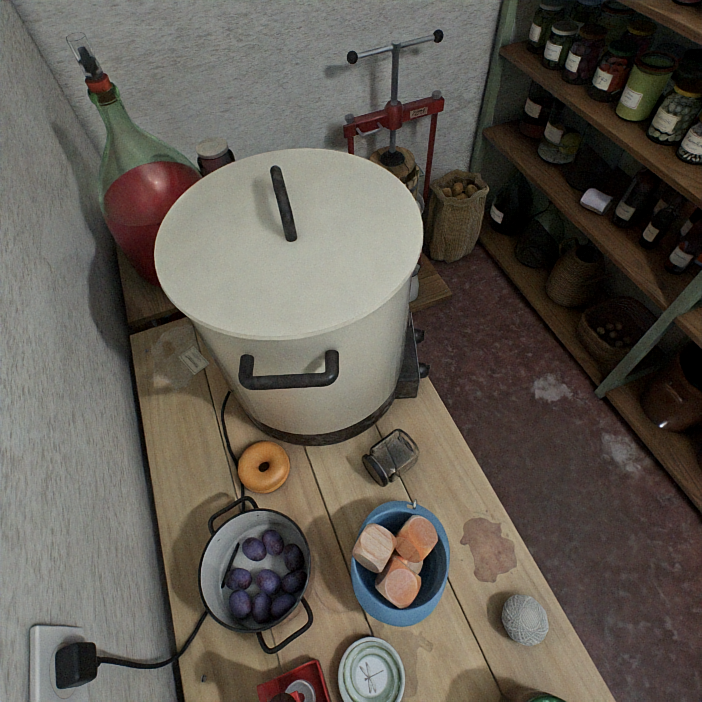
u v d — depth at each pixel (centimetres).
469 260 228.4
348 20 146.5
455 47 167.3
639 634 139.4
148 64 135.4
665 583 146.5
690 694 130.9
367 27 150.4
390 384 79.2
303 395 66.6
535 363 193.7
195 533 77.8
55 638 45.6
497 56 170.6
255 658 67.5
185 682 66.3
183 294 56.0
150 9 125.5
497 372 192.2
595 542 154.2
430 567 70.6
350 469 82.6
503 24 162.0
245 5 133.0
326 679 65.7
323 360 59.4
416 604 65.0
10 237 68.6
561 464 169.3
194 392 93.1
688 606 142.7
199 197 65.2
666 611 142.3
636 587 146.3
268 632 69.3
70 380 71.1
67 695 44.4
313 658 67.1
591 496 162.5
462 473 81.1
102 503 67.1
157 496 81.6
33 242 75.9
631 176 174.6
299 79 155.2
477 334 203.4
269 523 77.1
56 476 57.8
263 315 53.1
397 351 73.0
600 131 138.8
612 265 198.7
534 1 164.9
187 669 67.2
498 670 65.3
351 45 152.9
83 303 88.2
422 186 215.1
